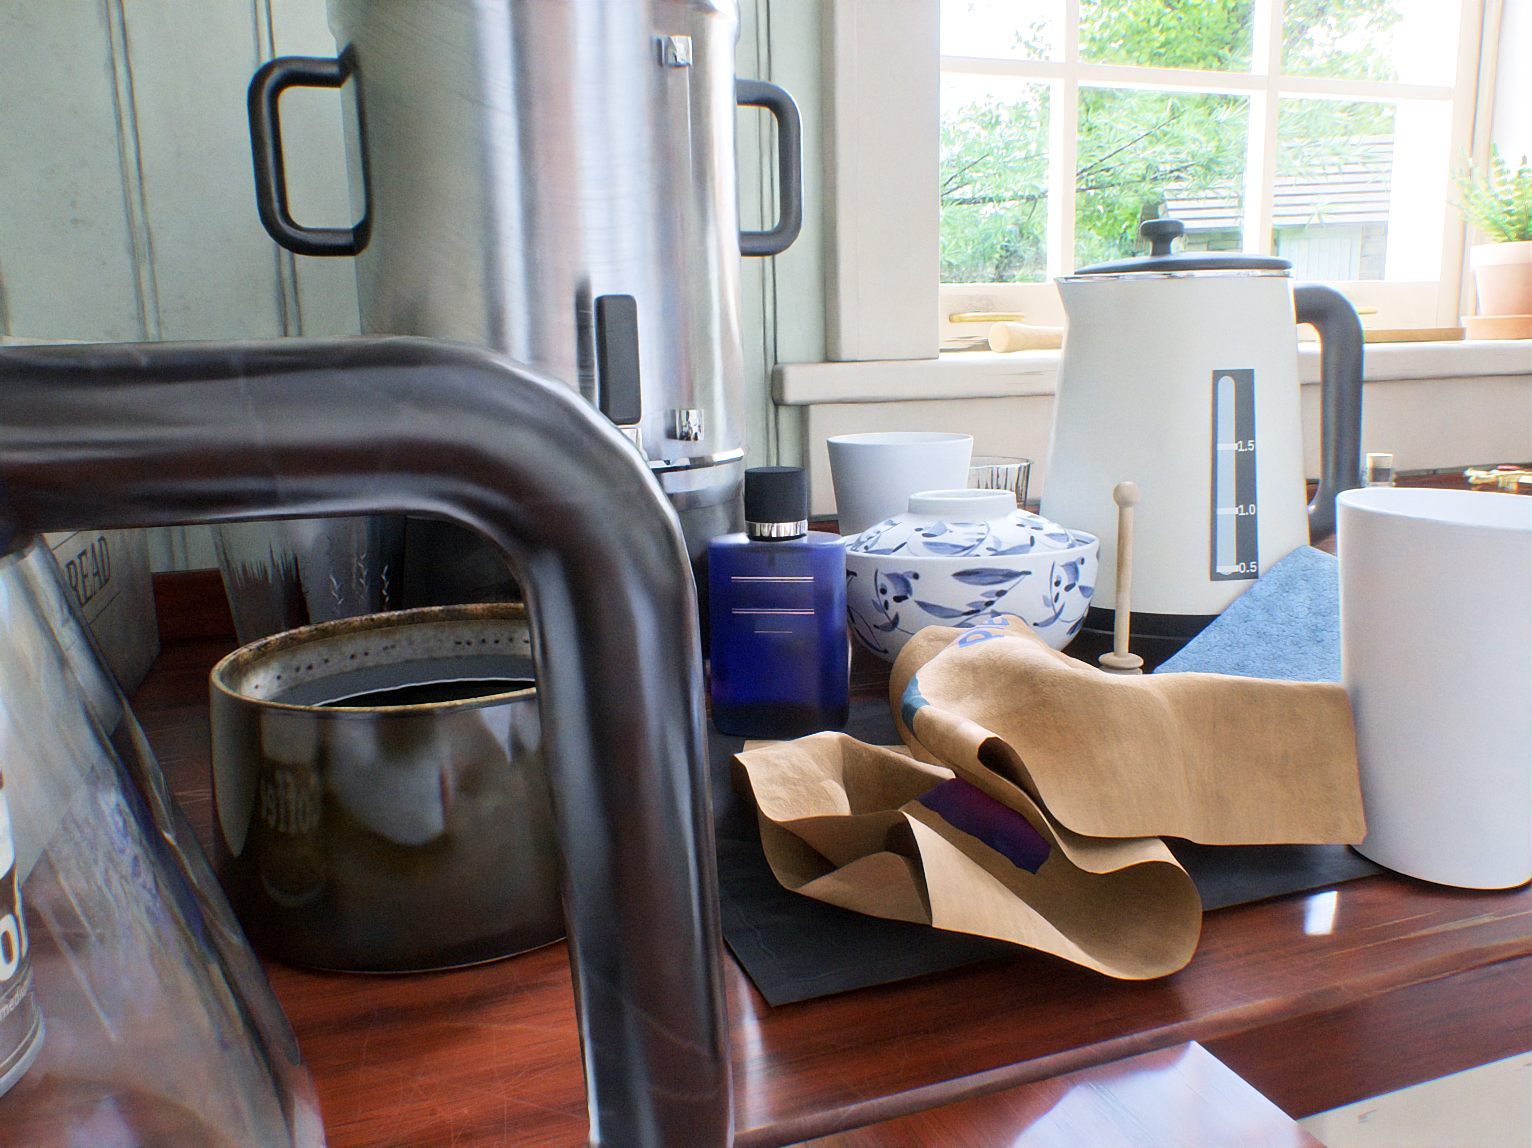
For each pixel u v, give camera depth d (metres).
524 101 0.524
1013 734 0.386
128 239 0.735
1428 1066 0.348
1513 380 1.118
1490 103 1.416
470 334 0.545
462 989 0.343
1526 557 0.348
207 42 0.732
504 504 0.110
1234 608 0.628
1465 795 0.375
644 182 0.548
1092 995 0.332
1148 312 0.631
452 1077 0.301
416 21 0.525
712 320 0.589
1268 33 1.323
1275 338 0.632
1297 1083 0.331
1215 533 0.629
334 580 0.506
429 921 0.344
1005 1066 0.300
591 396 0.553
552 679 0.117
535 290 0.539
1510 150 1.403
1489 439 1.121
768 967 0.347
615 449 0.114
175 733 0.583
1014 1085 0.298
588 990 0.124
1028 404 0.949
